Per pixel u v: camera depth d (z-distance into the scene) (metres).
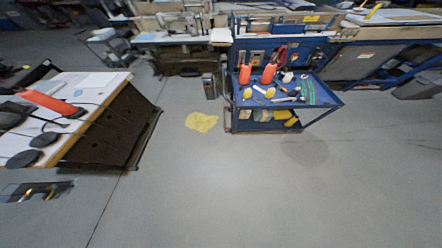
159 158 1.253
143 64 2.554
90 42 1.963
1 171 1.200
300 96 0.859
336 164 1.181
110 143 0.919
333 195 1.021
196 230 0.899
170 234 0.888
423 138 1.340
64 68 2.509
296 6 1.832
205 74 1.425
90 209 0.992
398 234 0.865
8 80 0.990
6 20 4.161
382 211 0.948
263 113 1.222
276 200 1.006
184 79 2.167
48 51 3.092
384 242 0.841
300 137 1.378
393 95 1.782
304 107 0.839
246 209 0.972
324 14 1.031
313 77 1.072
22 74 1.047
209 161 1.223
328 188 1.054
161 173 1.159
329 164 1.182
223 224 0.917
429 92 1.545
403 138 1.345
